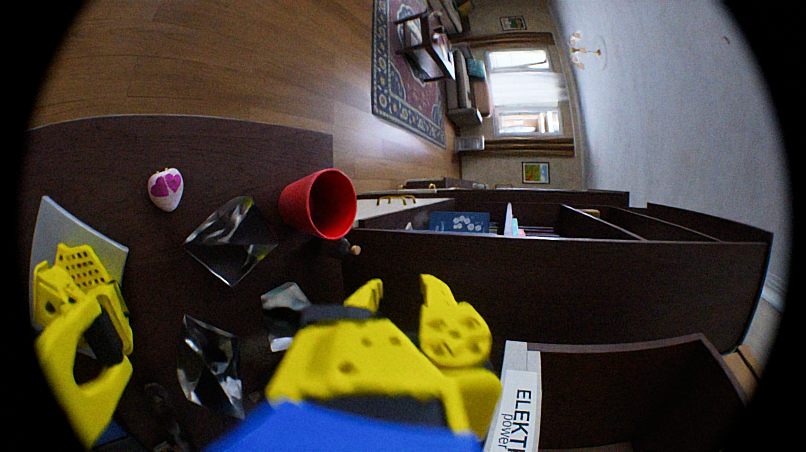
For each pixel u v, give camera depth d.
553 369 0.192
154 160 0.150
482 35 3.866
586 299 0.312
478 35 3.892
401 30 2.213
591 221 0.573
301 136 0.366
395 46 2.110
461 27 3.820
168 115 0.155
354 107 1.616
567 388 0.184
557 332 0.343
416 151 2.710
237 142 0.258
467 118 3.859
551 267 0.340
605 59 1.729
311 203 0.392
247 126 0.268
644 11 0.538
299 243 0.378
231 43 0.667
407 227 0.714
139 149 0.128
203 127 0.205
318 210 0.394
